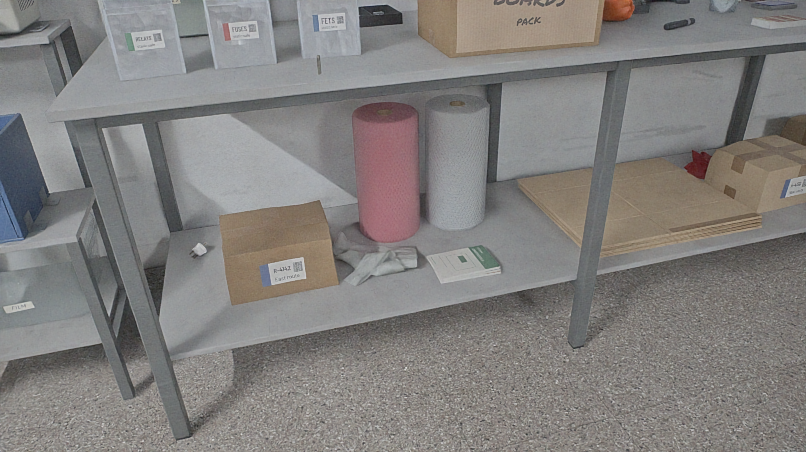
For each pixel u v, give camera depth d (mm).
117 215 1154
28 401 1606
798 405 1515
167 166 1841
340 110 1950
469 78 1228
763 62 2273
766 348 1709
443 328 1836
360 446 1448
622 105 1364
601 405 1541
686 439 1435
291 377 1666
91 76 1200
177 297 1601
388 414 1536
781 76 2409
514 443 1442
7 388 1652
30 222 1369
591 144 2303
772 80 2406
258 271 1535
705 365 1657
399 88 1196
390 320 1879
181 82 1134
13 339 1529
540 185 2050
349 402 1577
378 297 1576
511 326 1835
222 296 1600
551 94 2145
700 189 1989
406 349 1756
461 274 1624
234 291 1541
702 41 1322
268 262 1532
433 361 1707
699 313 1862
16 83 1642
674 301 1921
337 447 1447
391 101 1985
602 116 1399
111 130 1776
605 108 1382
